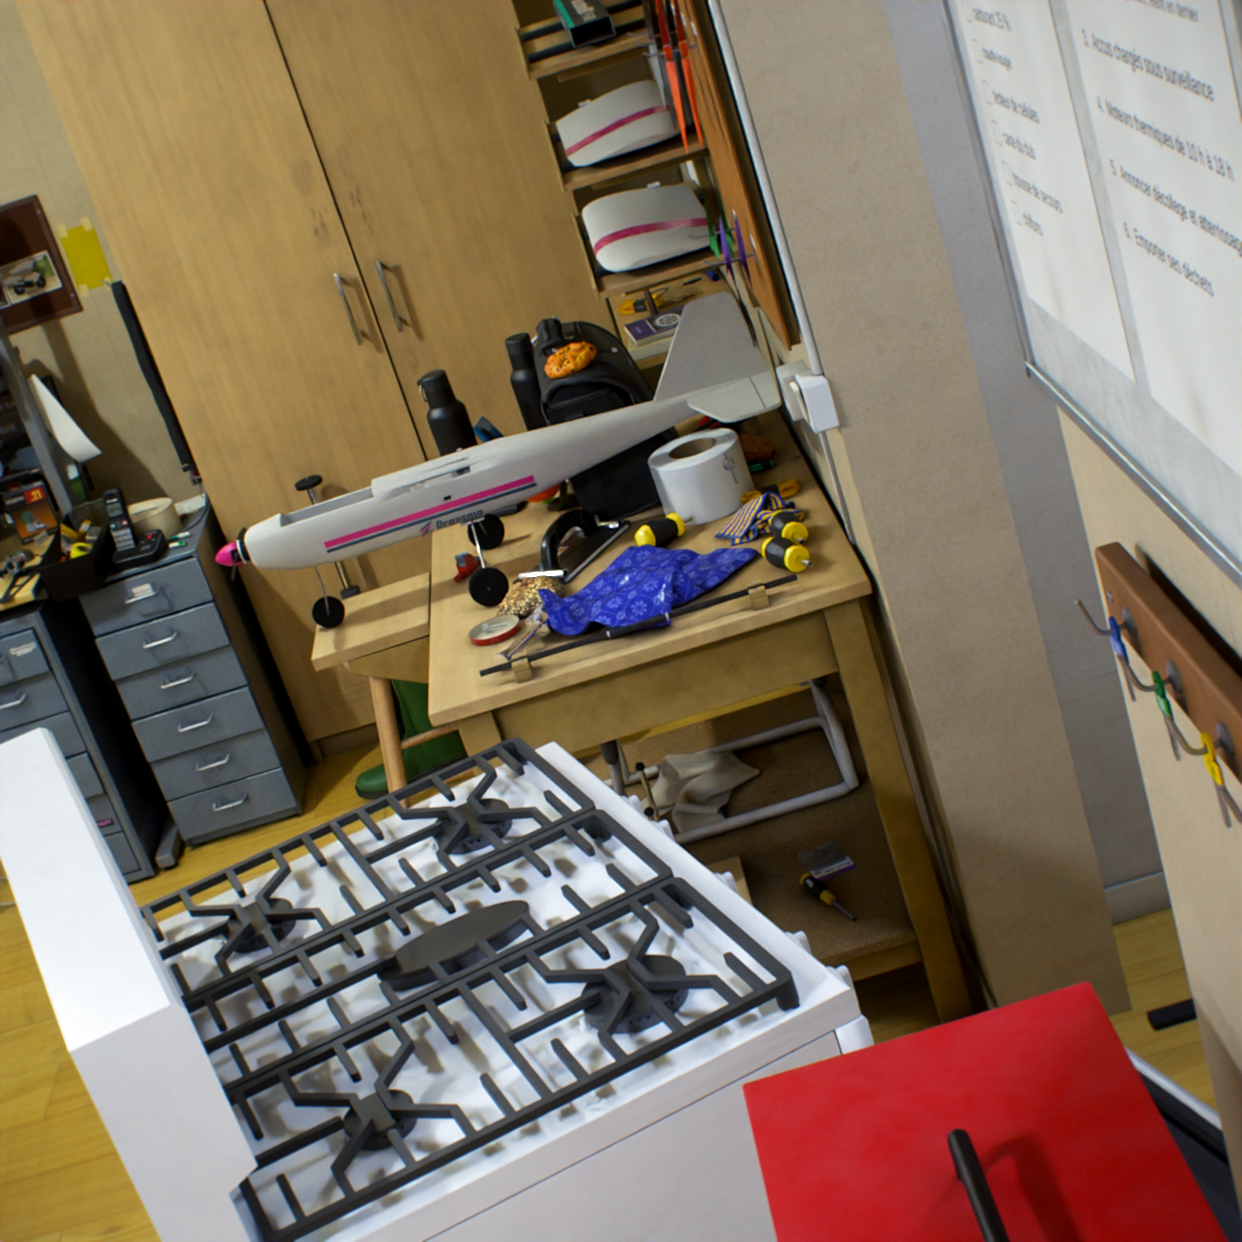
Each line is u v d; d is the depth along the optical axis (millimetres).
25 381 4816
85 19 4437
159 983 1718
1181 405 949
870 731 3194
